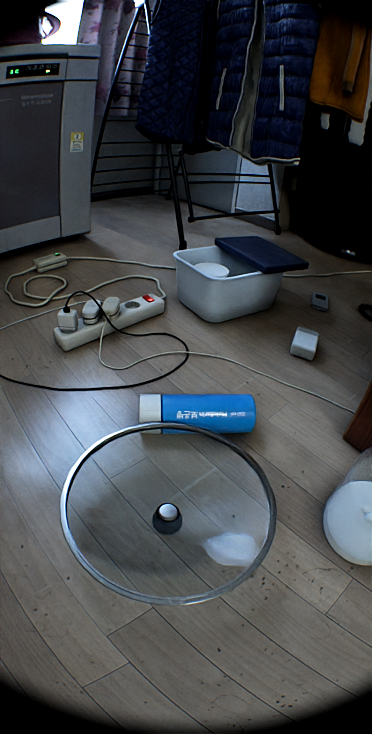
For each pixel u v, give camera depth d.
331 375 0.762
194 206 2.044
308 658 0.283
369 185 1.223
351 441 0.588
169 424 0.517
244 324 0.905
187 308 0.946
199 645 0.305
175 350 0.785
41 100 0.880
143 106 0.936
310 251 1.522
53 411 0.600
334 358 0.819
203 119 1.074
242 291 0.867
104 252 1.257
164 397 0.567
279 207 1.655
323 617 0.332
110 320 0.782
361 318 1.018
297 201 1.736
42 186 1.104
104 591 0.355
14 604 0.309
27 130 0.923
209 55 0.893
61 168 1.107
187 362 0.754
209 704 0.233
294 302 1.046
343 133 1.047
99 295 0.970
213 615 0.342
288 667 0.274
